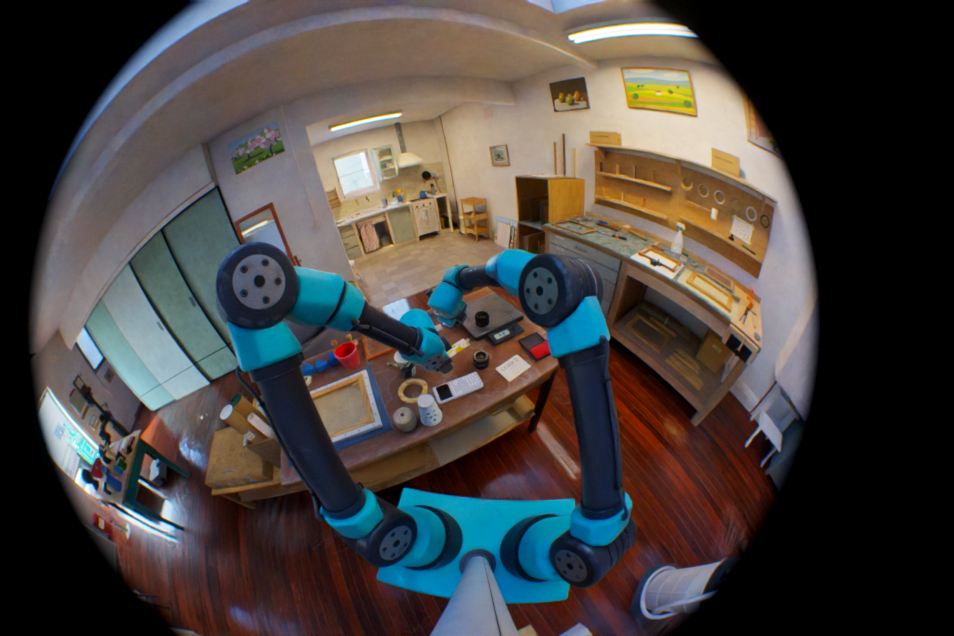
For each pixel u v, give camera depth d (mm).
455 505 485
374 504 299
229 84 577
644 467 842
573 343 264
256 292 222
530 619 412
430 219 4605
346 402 903
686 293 807
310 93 1318
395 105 1728
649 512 610
